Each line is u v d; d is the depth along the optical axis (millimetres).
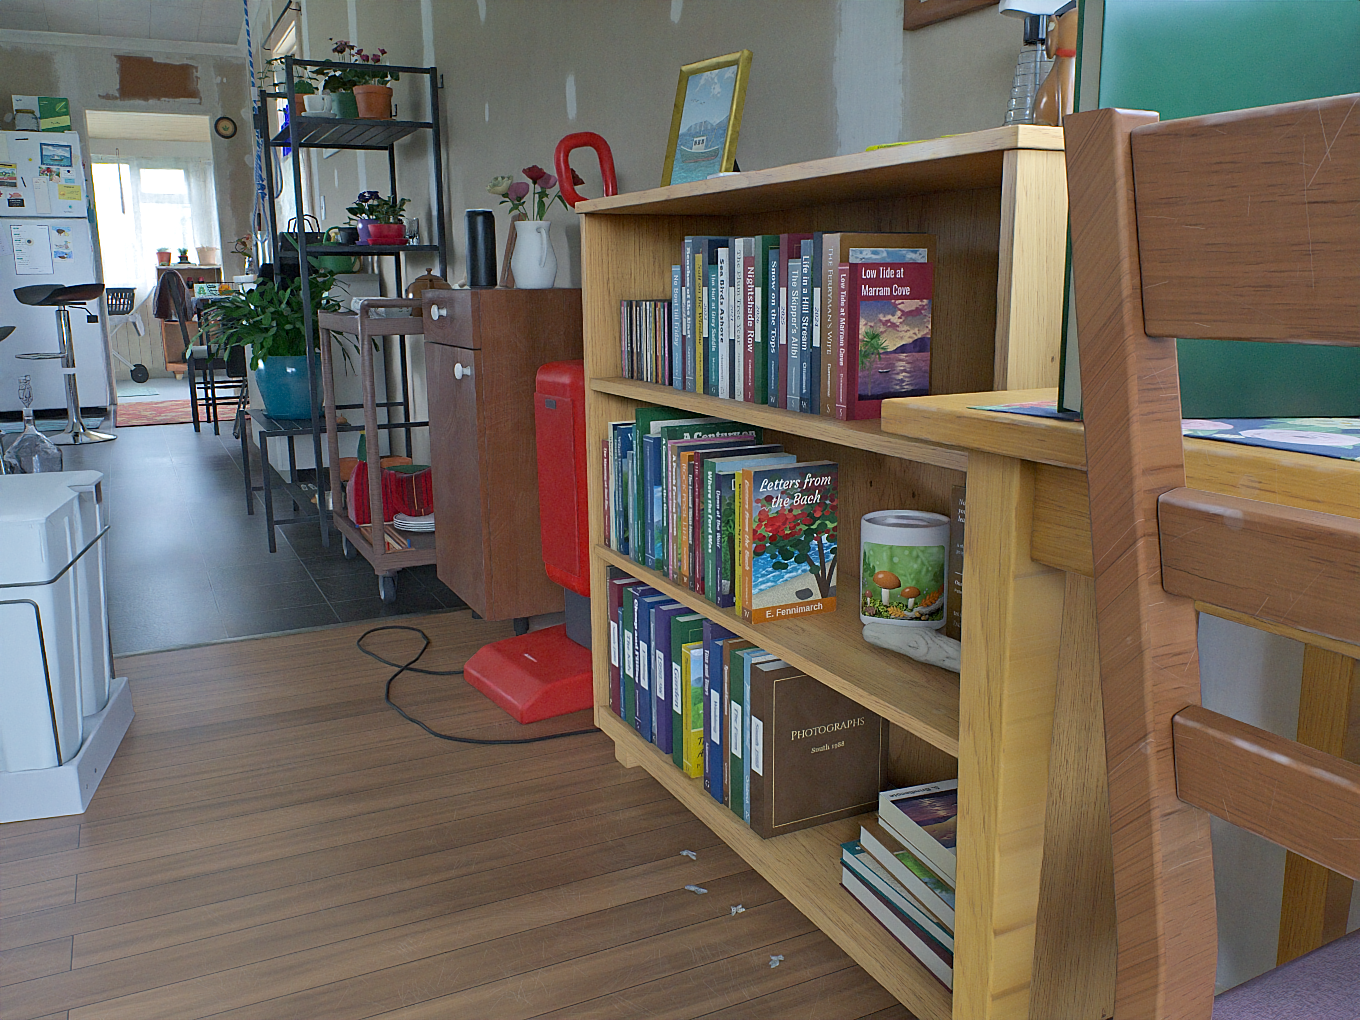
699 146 1724
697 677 1648
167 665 2463
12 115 7304
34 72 7314
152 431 6379
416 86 3746
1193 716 487
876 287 1253
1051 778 1083
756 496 1422
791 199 1524
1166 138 406
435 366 2590
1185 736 488
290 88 3265
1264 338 397
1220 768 476
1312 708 924
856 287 1241
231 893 1539
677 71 2064
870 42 1546
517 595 2437
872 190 1377
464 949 1406
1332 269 367
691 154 1738
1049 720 743
